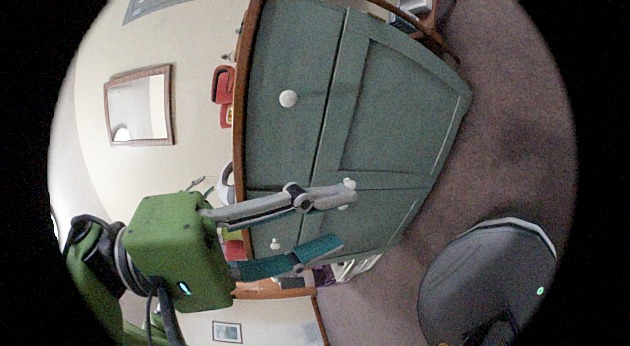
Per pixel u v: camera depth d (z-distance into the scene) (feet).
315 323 5.765
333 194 0.481
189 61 1.528
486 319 0.358
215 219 0.314
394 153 1.471
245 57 0.761
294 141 1.181
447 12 1.198
